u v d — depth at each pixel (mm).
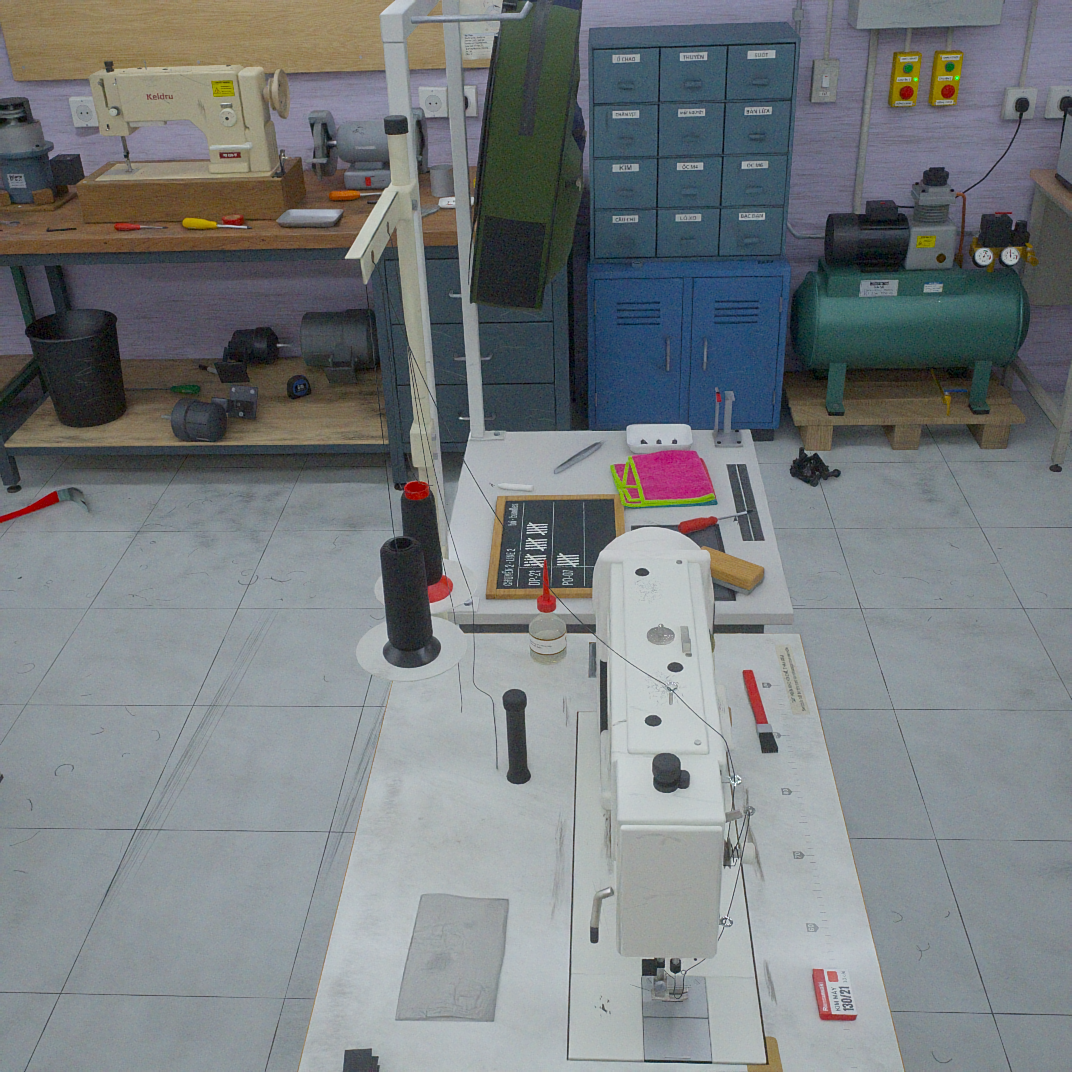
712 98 3381
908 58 3551
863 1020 1133
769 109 3387
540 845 1341
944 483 3583
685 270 3558
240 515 3574
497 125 1625
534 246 1701
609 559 1343
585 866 1310
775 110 3388
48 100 3797
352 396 3870
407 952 1221
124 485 3767
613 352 3701
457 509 2003
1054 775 2497
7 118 3512
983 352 3650
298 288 4071
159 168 3487
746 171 3479
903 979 2079
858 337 3635
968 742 2595
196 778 2587
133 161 3580
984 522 3381
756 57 3319
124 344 4211
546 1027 1139
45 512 3635
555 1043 1124
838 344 3652
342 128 3569
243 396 3746
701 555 1338
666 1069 1096
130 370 4128
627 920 1042
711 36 3360
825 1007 1135
